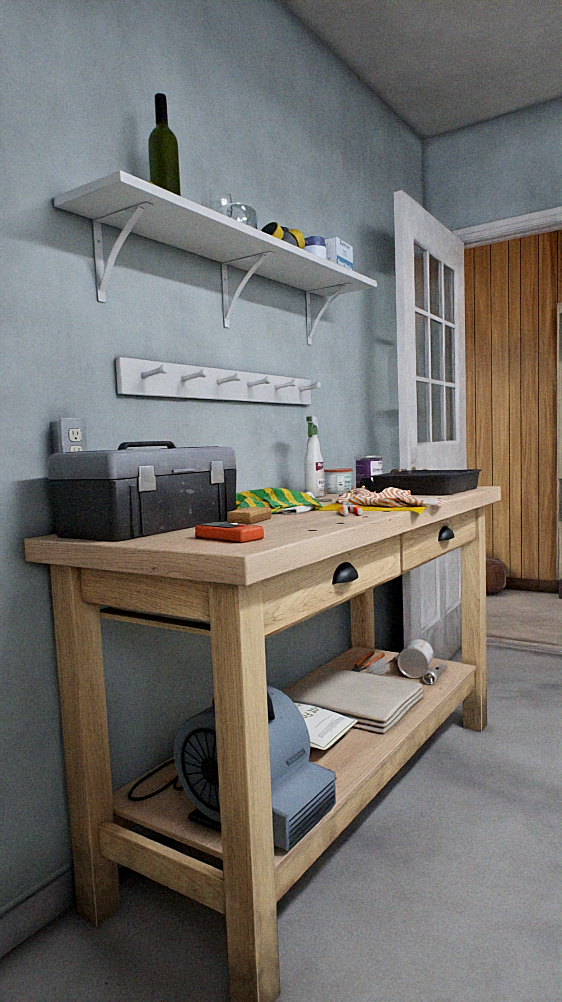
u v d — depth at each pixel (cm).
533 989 122.4
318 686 201.5
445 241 288.1
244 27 198.6
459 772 202.9
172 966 131.3
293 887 153.3
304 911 145.3
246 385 200.2
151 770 162.7
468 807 183.5
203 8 182.8
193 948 135.8
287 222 220.7
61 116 144.4
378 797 190.5
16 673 138.1
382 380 286.2
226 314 192.7
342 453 256.9
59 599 137.9
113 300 157.9
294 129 223.0
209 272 187.5
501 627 355.0
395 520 152.5
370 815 181.5
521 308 420.4
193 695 185.7
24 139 136.8
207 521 148.3
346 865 160.5
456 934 136.7
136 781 157.6
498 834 170.5
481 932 137.0
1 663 135.1
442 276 287.9
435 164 316.2
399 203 244.5
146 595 126.0
